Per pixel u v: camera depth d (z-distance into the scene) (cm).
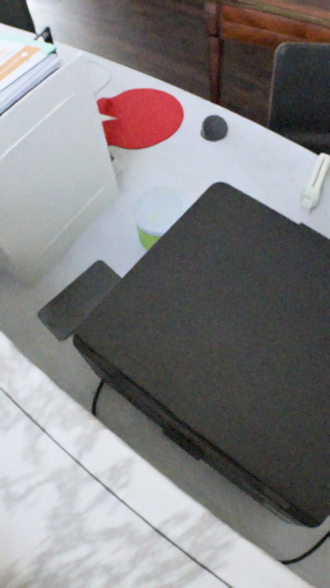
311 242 60.0
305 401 50.8
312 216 79.2
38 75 54.0
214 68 145.5
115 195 84.1
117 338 56.2
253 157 86.4
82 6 258.8
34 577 23.4
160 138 90.0
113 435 27.1
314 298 56.4
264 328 55.2
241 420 50.5
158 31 235.1
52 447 26.9
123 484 25.7
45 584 23.2
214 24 128.2
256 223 62.0
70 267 78.5
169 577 23.0
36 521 24.9
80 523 24.8
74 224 77.9
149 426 65.4
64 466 26.4
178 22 238.5
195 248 61.0
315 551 55.3
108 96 98.3
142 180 85.9
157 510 24.8
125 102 96.2
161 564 23.4
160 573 23.2
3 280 78.6
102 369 56.0
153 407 53.4
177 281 59.0
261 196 82.0
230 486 60.6
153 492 25.3
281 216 62.2
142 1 254.6
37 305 75.8
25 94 54.4
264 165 85.3
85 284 75.7
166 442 64.2
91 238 80.8
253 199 63.9
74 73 57.2
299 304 56.2
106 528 24.6
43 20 255.3
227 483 60.8
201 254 60.5
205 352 54.5
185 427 51.8
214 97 157.9
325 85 114.2
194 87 208.5
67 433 27.3
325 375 51.9
